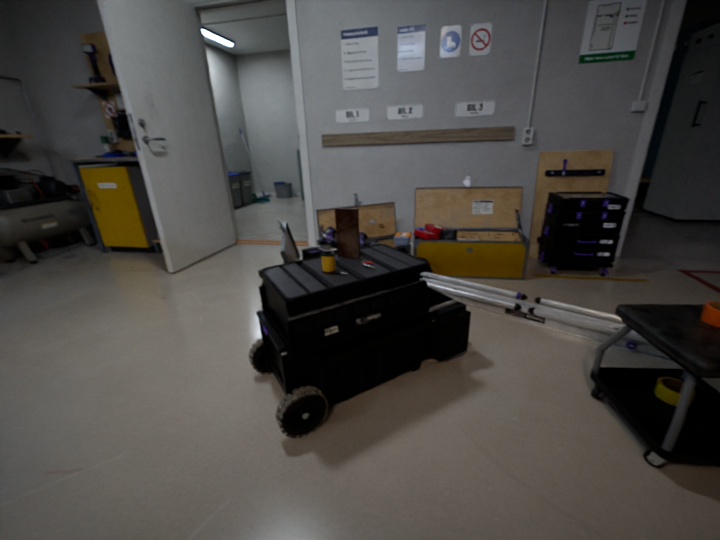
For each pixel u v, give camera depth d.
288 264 1.317
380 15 2.460
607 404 1.226
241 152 6.219
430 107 2.607
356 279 1.148
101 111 3.228
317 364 1.148
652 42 2.176
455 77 2.498
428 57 2.489
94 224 3.185
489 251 2.283
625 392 1.177
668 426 1.035
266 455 1.073
